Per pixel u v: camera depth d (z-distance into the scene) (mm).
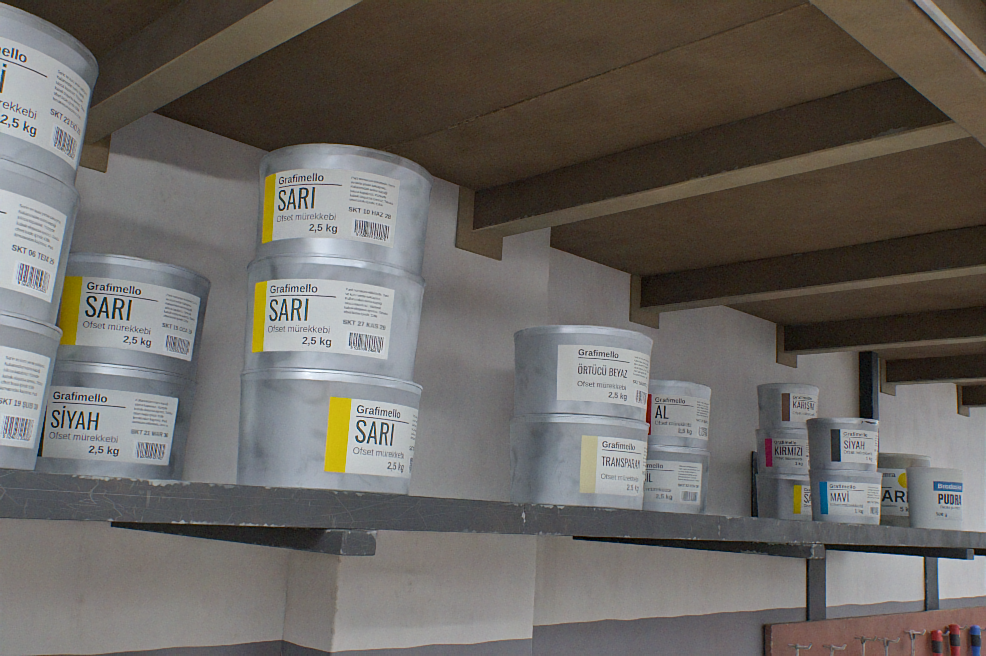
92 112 1137
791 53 1049
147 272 1055
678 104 1195
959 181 1402
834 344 2383
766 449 2121
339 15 1022
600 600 1891
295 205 1012
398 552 1398
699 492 1750
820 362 2627
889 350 2750
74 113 813
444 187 1527
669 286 2012
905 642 2784
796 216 1603
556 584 1806
